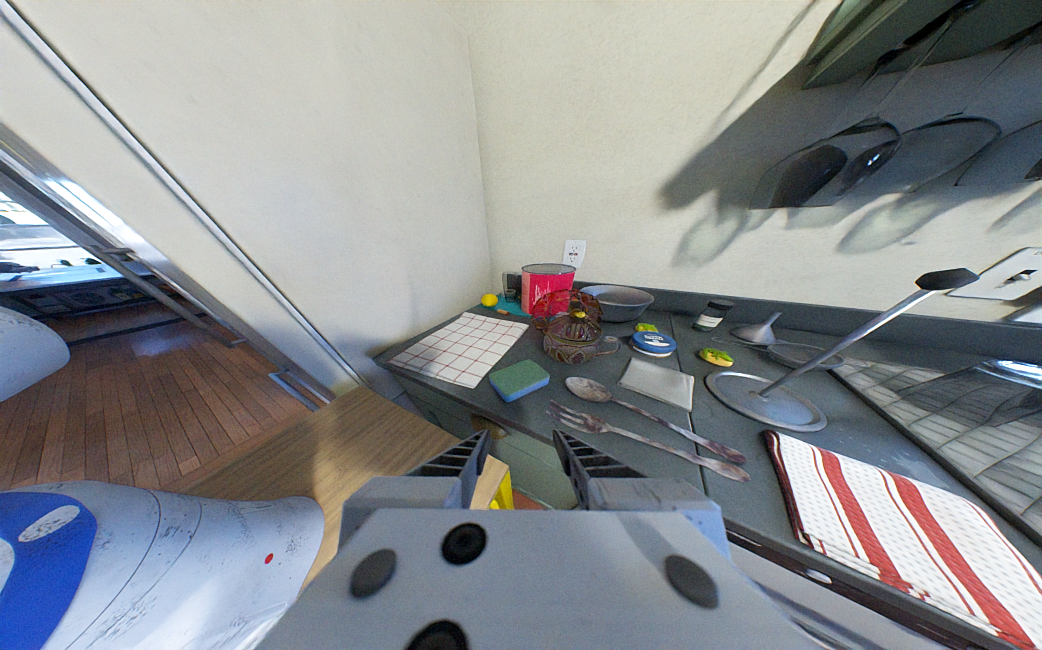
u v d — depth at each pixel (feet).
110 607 0.377
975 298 1.292
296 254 1.130
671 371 1.264
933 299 1.366
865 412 1.009
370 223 1.382
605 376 1.280
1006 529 0.630
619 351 1.518
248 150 0.894
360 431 1.138
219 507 0.577
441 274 2.064
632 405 1.018
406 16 1.184
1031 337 1.250
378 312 1.640
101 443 3.563
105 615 0.372
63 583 0.337
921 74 0.982
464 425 1.717
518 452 1.488
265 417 3.975
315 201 1.123
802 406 1.030
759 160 1.338
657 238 1.837
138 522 0.426
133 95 0.677
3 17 0.540
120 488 0.447
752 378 1.214
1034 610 0.491
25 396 4.628
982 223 1.136
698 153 1.435
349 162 1.188
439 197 1.755
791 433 0.921
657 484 0.183
